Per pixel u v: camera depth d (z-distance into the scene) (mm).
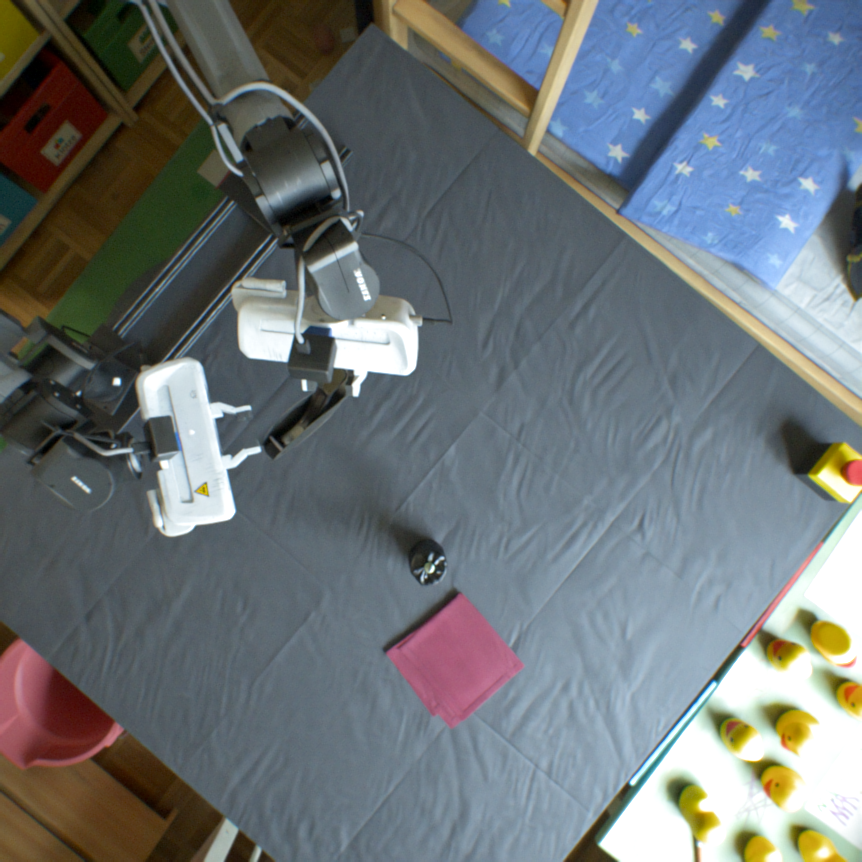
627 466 916
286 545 911
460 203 931
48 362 741
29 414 591
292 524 912
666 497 914
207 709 901
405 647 898
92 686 903
